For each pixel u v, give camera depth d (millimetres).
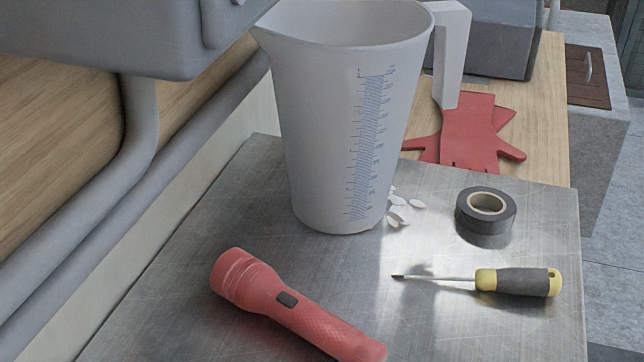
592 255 2036
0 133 359
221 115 594
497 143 1122
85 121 434
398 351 527
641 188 2354
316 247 632
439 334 543
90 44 294
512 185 730
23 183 385
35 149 390
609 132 1889
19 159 378
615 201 2283
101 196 429
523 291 574
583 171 1981
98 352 518
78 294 515
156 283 585
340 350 498
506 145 1117
